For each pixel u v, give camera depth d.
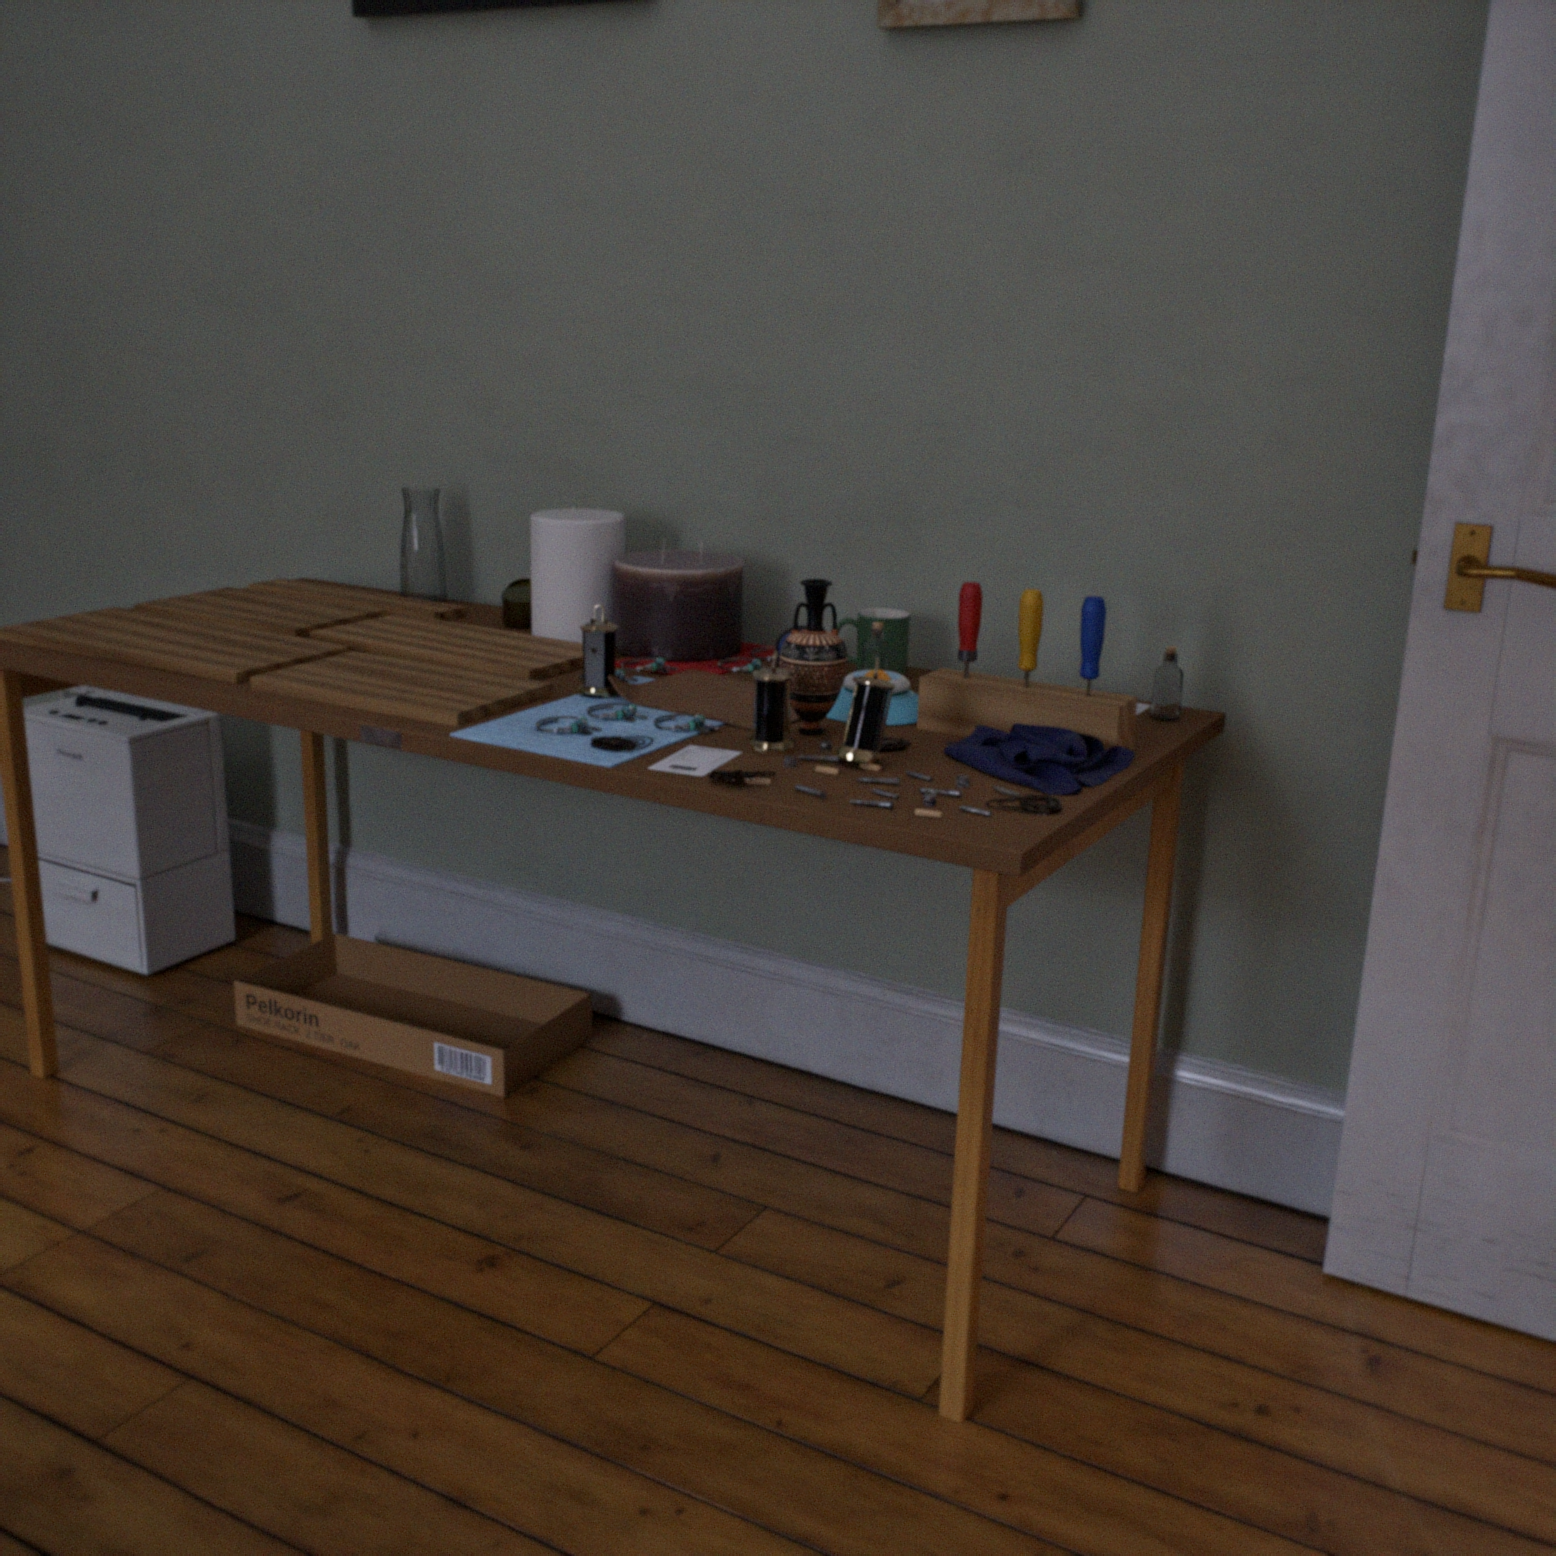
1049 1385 2.112
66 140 3.348
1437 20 2.101
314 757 3.250
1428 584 2.084
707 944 2.980
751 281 2.659
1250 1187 2.557
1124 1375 2.136
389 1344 2.155
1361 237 2.201
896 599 2.658
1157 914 2.447
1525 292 1.958
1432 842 2.151
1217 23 2.230
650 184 2.711
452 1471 1.929
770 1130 2.728
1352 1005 2.437
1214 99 2.253
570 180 2.784
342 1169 2.571
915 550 2.622
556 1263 2.343
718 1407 2.052
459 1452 1.961
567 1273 2.320
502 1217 2.453
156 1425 1.992
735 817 1.950
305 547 3.272
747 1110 2.791
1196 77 2.258
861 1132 2.730
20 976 3.232
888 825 1.854
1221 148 2.263
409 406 3.063
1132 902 2.573
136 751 3.115
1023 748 2.055
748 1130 2.726
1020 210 2.419
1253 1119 2.530
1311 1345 2.208
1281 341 2.280
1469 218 1.970
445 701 2.261
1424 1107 2.234
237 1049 2.956
